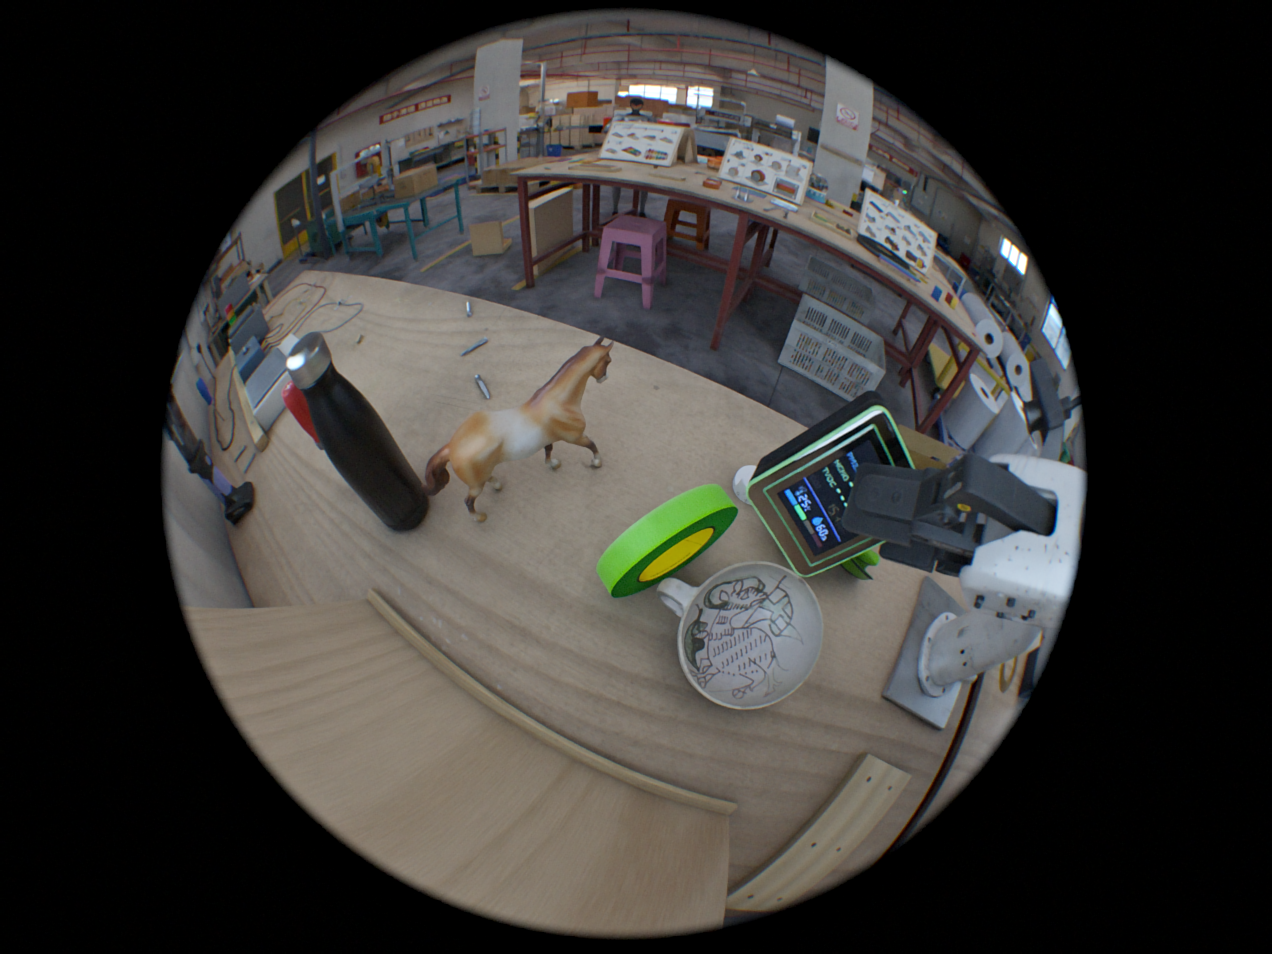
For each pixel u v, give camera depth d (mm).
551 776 233
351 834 52
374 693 211
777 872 160
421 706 237
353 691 194
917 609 350
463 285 2113
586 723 302
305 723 119
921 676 291
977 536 114
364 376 534
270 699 105
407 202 1899
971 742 199
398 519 362
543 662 333
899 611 359
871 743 266
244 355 510
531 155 5032
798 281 2378
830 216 1327
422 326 604
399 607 346
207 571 201
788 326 1996
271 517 377
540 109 3935
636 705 315
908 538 116
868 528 137
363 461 280
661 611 368
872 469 146
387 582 359
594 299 1998
